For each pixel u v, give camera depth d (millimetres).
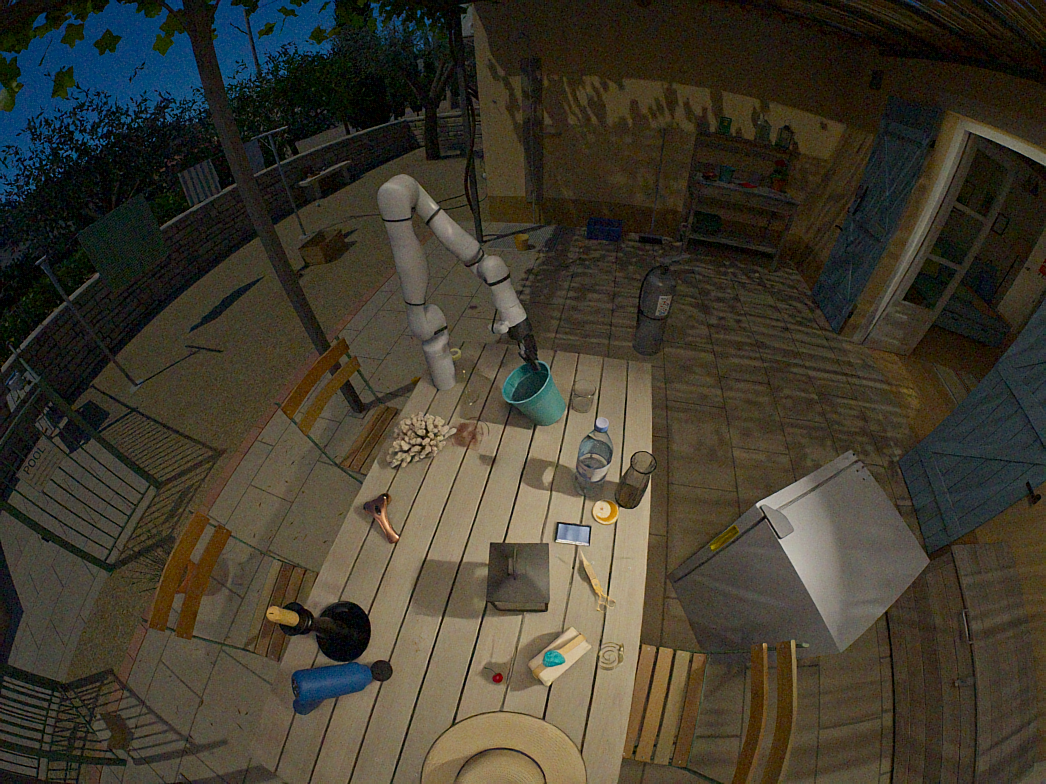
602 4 2184
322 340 1700
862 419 1992
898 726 705
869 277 2171
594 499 976
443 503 975
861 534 715
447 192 5345
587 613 764
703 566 1124
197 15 501
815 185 2903
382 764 505
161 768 584
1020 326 2748
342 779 464
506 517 945
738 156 2980
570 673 668
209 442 1984
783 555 727
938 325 2765
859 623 562
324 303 3110
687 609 1290
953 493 1191
